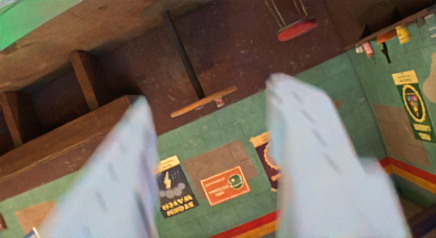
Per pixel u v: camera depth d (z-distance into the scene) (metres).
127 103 3.133
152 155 0.102
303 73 3.619
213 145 3.717
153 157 0.102
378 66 2.901
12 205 3.991
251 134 3.675
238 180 3.683
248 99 3.681
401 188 3.355
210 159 3.719
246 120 3.681
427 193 2.672
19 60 2.781
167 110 3.772
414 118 2.522
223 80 3.710
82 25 2.750
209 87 3.725
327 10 3.591
